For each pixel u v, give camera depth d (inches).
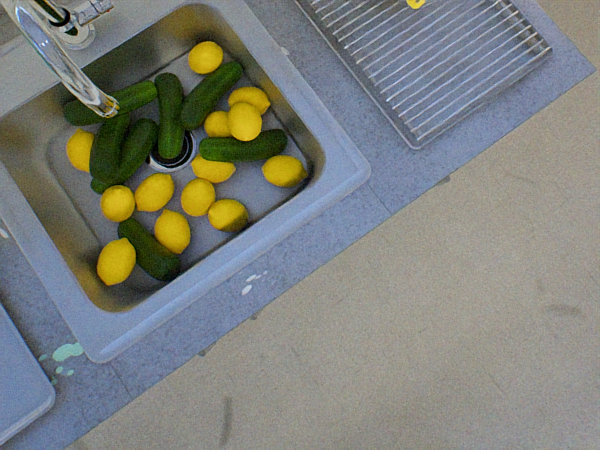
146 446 68.35
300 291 72.13
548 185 74.92
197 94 45.93
